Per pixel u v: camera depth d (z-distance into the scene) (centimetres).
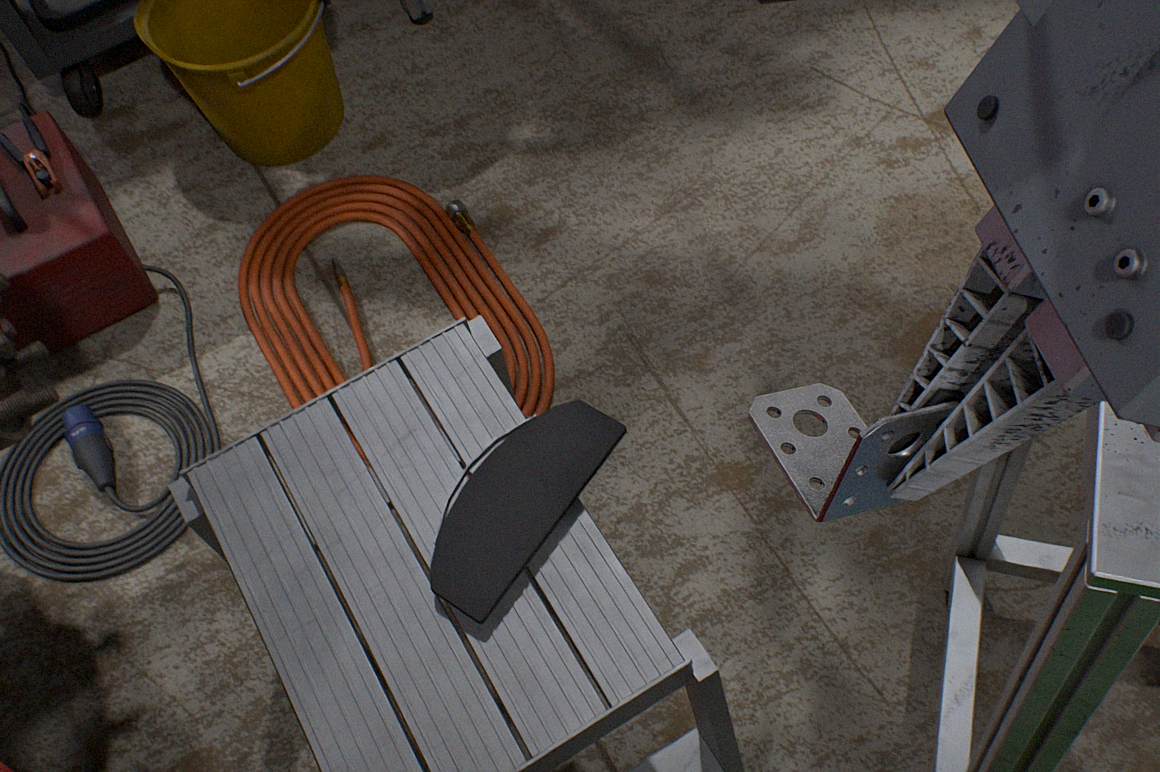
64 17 226.6
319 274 211.7
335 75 223.4
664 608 174.1
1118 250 28.1
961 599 155.7
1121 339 27.5
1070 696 81.2
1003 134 32.1
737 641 170.6
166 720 175.1
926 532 175.3
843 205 205.6
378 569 127.5
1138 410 27.1
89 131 234.8
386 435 135.5
